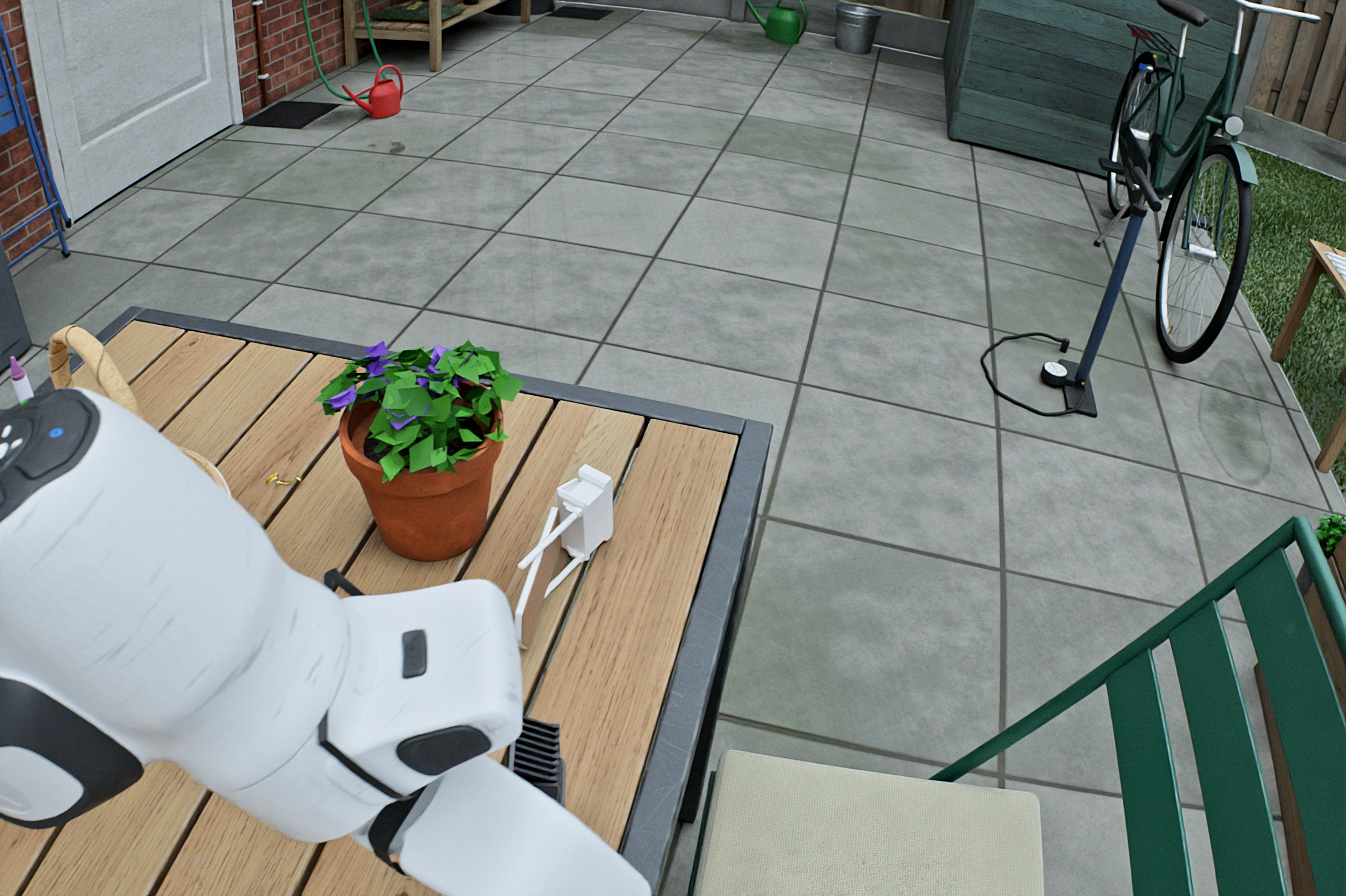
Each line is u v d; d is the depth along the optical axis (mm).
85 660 226
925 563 1825
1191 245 2415
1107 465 2133
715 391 2221
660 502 814
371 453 696
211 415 857
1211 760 608
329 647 291
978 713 1542
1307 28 4357
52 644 220
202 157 3242
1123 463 2146
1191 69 3373
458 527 717
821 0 5213
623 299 2525
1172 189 2731
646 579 742
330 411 683
